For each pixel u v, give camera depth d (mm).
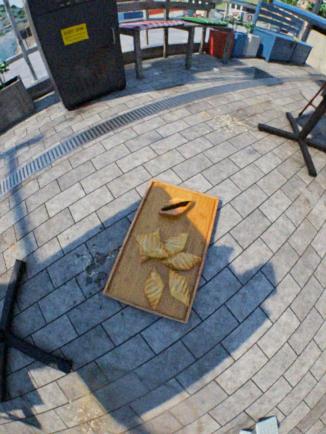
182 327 539
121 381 446
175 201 666
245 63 1624
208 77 1299
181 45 1503
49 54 625
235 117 1029
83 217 689
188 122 970
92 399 404
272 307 569
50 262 603
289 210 748
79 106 1042
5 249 605
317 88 1624
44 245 629
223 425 375
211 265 632
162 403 419
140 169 802
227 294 590
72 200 720
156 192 722
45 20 446
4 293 527
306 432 308
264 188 792
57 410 359
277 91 1321
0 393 311
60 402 378
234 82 1295
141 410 402
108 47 797
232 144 908
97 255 628
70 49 676
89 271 601
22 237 635
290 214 740
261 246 670
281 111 1141
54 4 394
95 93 1029
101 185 757
